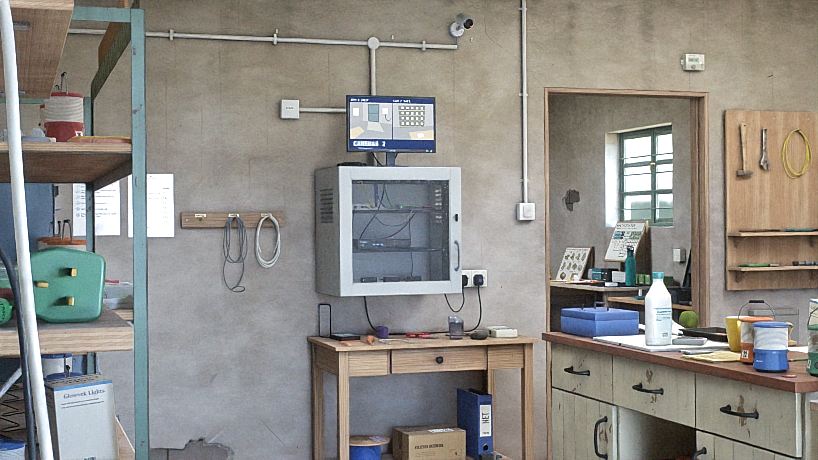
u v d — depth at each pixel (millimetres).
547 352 6195
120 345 865
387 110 5573
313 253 5793
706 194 6502
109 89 5480
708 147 6509
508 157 6124
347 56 5846
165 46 5563
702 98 6517
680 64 6451
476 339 5566
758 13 6612
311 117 5788
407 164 5949
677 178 8303
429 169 5506
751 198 6546
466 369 5489
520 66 6145
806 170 6662
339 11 5834
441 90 6005
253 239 5697
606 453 3954
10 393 3731
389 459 5741
